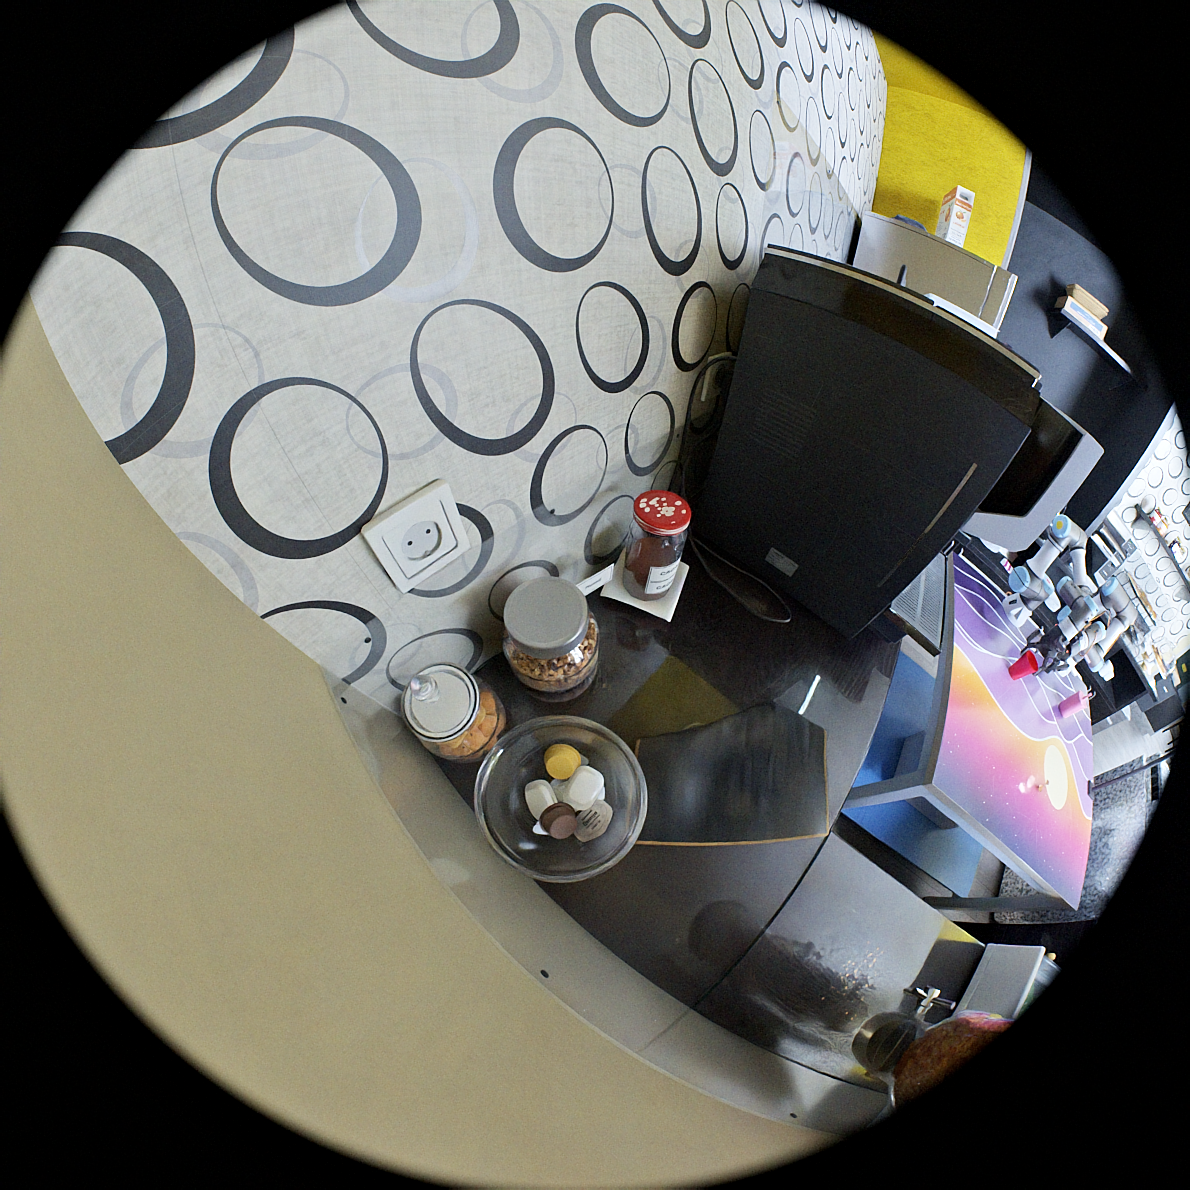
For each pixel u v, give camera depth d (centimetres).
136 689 6.0
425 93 6.2
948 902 47.8
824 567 49.0
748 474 51.2
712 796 39.4
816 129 20.3
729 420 47.9
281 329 12.6
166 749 6.1
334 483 21.7
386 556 27.5
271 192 6.3
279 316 12.0
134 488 9.4
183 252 5.0
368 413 20.6
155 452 9.9
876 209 56.6
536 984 13.4
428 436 25.6
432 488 27.6
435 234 14.9
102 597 5.5
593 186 18.1
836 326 27.4
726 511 59.3
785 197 31.4
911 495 31.5
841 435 35.6
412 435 24.4
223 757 9.2
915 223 39.9
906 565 36.5
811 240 45.7
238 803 8.3
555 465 39.3
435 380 22.9
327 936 6.7
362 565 27.7
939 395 22.3
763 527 54.9
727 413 47.3
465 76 6.1
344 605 28.3
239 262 8.0
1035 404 13.0
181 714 8.0
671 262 29.7
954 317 16.6
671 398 47.9
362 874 12.2
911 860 62.7
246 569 18.9
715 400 58.7
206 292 7.6
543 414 33.1
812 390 35.1
